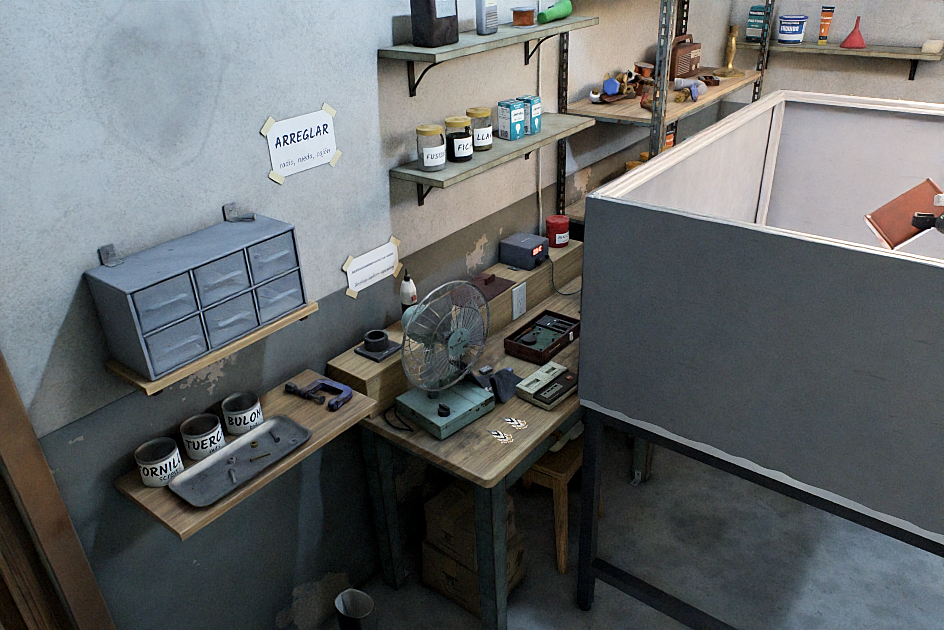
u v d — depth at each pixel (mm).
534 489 2845
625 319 1744
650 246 1617
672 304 1646
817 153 2624
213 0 1478
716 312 1584
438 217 2242
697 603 2344
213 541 1871
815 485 1601
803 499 1655
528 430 1919
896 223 1947
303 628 2263
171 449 1621
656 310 1680
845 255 1362
